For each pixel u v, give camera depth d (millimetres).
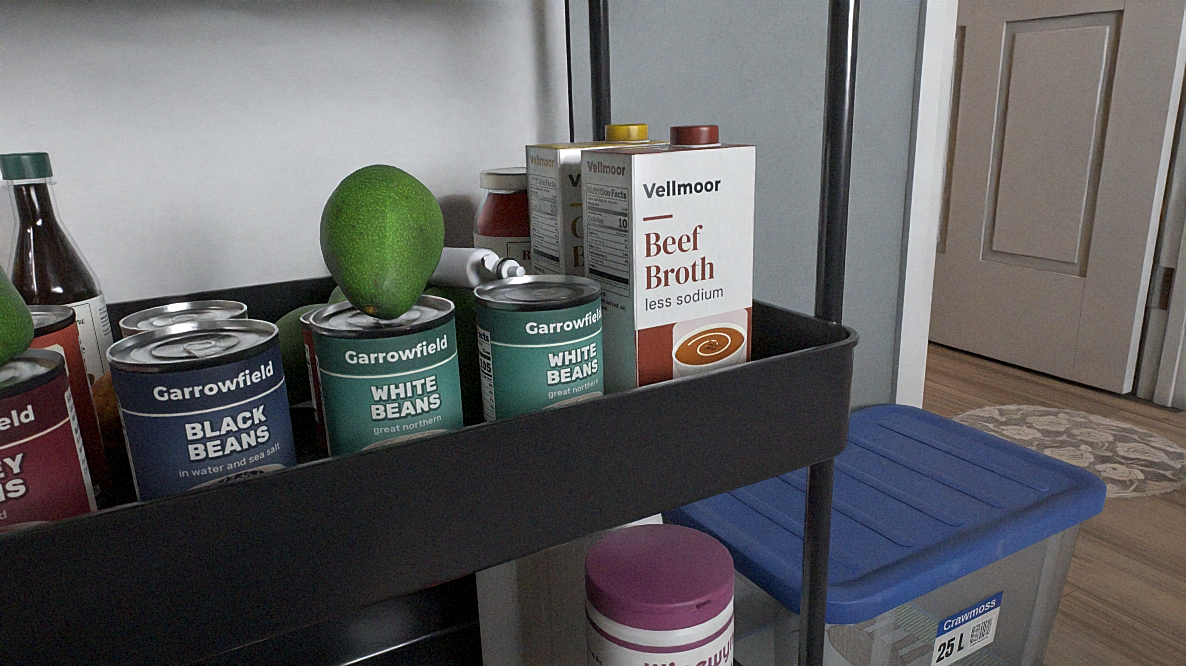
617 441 416
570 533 415
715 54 904
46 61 611
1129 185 1692
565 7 812
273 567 341
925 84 1061
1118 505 1333
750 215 517
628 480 426
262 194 707
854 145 1041
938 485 898
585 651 722
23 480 342
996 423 1669
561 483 405
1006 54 1885
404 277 404
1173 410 1712
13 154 520
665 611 535
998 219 1966
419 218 420
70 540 300
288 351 580
